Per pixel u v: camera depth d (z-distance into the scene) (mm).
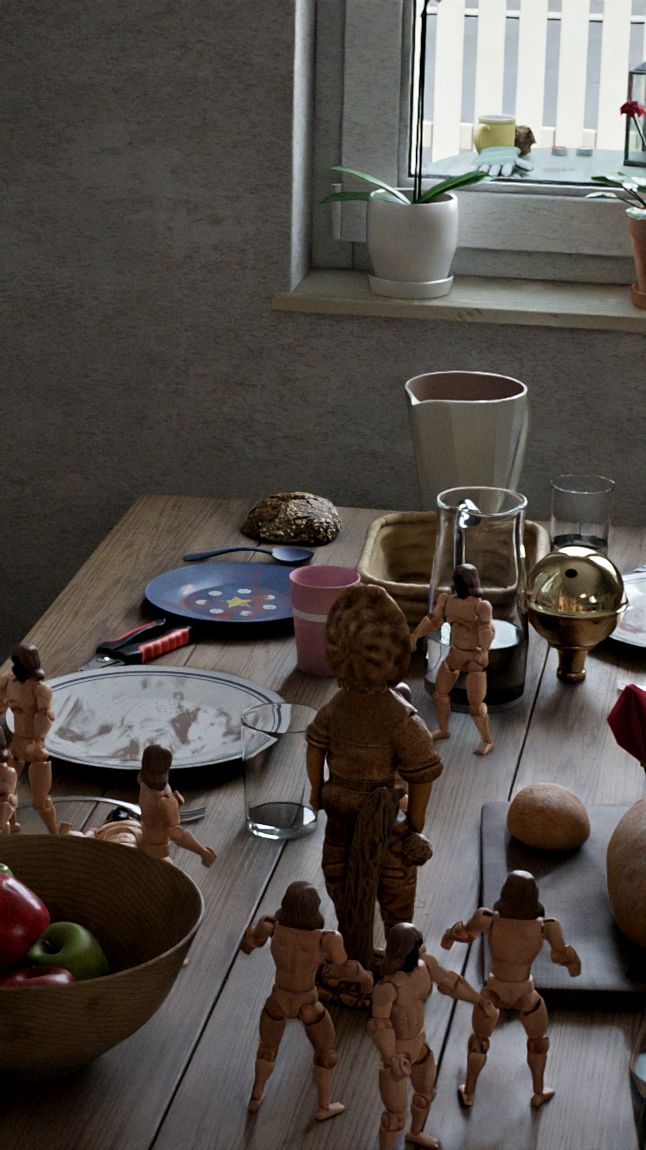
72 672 2759
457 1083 1979
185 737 2577
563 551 2731
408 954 1815
